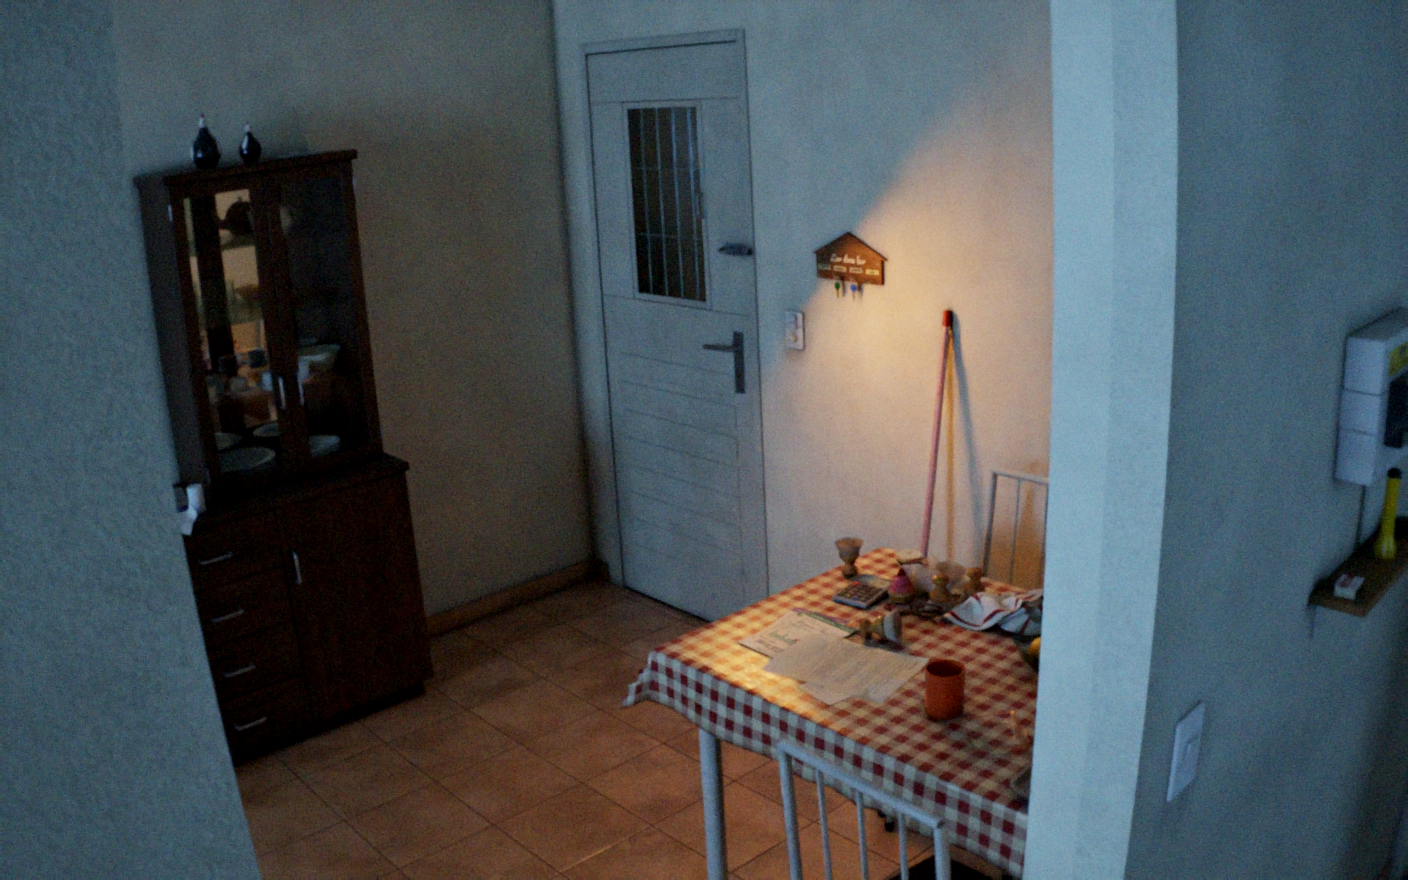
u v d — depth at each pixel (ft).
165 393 12.162
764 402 13.411
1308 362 5.007
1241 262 4.307
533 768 11.965
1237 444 4.560
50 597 1.682
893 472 12.244
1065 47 4.015
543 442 15.731
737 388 13.669
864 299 11.991
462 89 13.936
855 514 12.777
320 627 12.312
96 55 1.584
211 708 1.900
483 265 14.619
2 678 1.643
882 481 12.384
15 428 1.606
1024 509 11.126
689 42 12.901
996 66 10.190
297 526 11.941
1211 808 5.215
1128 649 4.408
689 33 12.895
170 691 1.844
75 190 1.606
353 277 12.335
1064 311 4.296
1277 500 5.009
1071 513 4.475
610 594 16.069
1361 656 6.629
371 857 10.509
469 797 11.472
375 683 12.889
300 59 12.476
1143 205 3.952
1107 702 4.531
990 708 7.732
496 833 10.872
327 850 10.608
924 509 12.048
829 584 9.818
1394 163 5.563
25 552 1.644
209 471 11.608
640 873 10.220
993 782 6.895
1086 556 4.465
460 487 14.978
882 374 12.049
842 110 11.603
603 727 12.715
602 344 15.329
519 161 14.681
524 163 14.736
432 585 14.942
